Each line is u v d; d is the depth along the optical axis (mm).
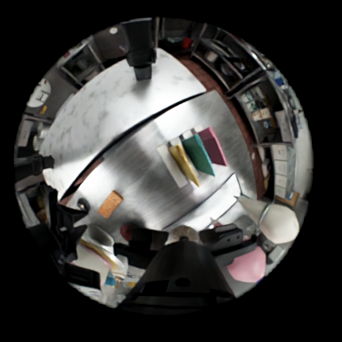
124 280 399
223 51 413
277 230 55
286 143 463
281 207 75
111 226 269
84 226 126
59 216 57
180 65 214
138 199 258
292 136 324
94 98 213
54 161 227
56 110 470
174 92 236
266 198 1301
